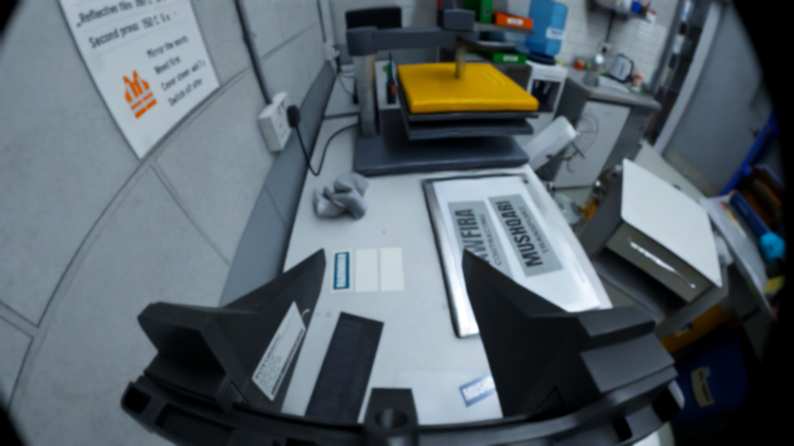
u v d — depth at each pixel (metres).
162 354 0.056
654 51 1.300
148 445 0.145
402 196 0.663
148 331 0.052
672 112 1.813
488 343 0.090
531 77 1.380
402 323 0.437
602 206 0.878
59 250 0.110
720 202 0.551
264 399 0.071
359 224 0.610
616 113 1.300
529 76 1.389
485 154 0.697
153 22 0.188
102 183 0.157
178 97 0.254
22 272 0.075
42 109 0.088
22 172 0.077
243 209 0.425
